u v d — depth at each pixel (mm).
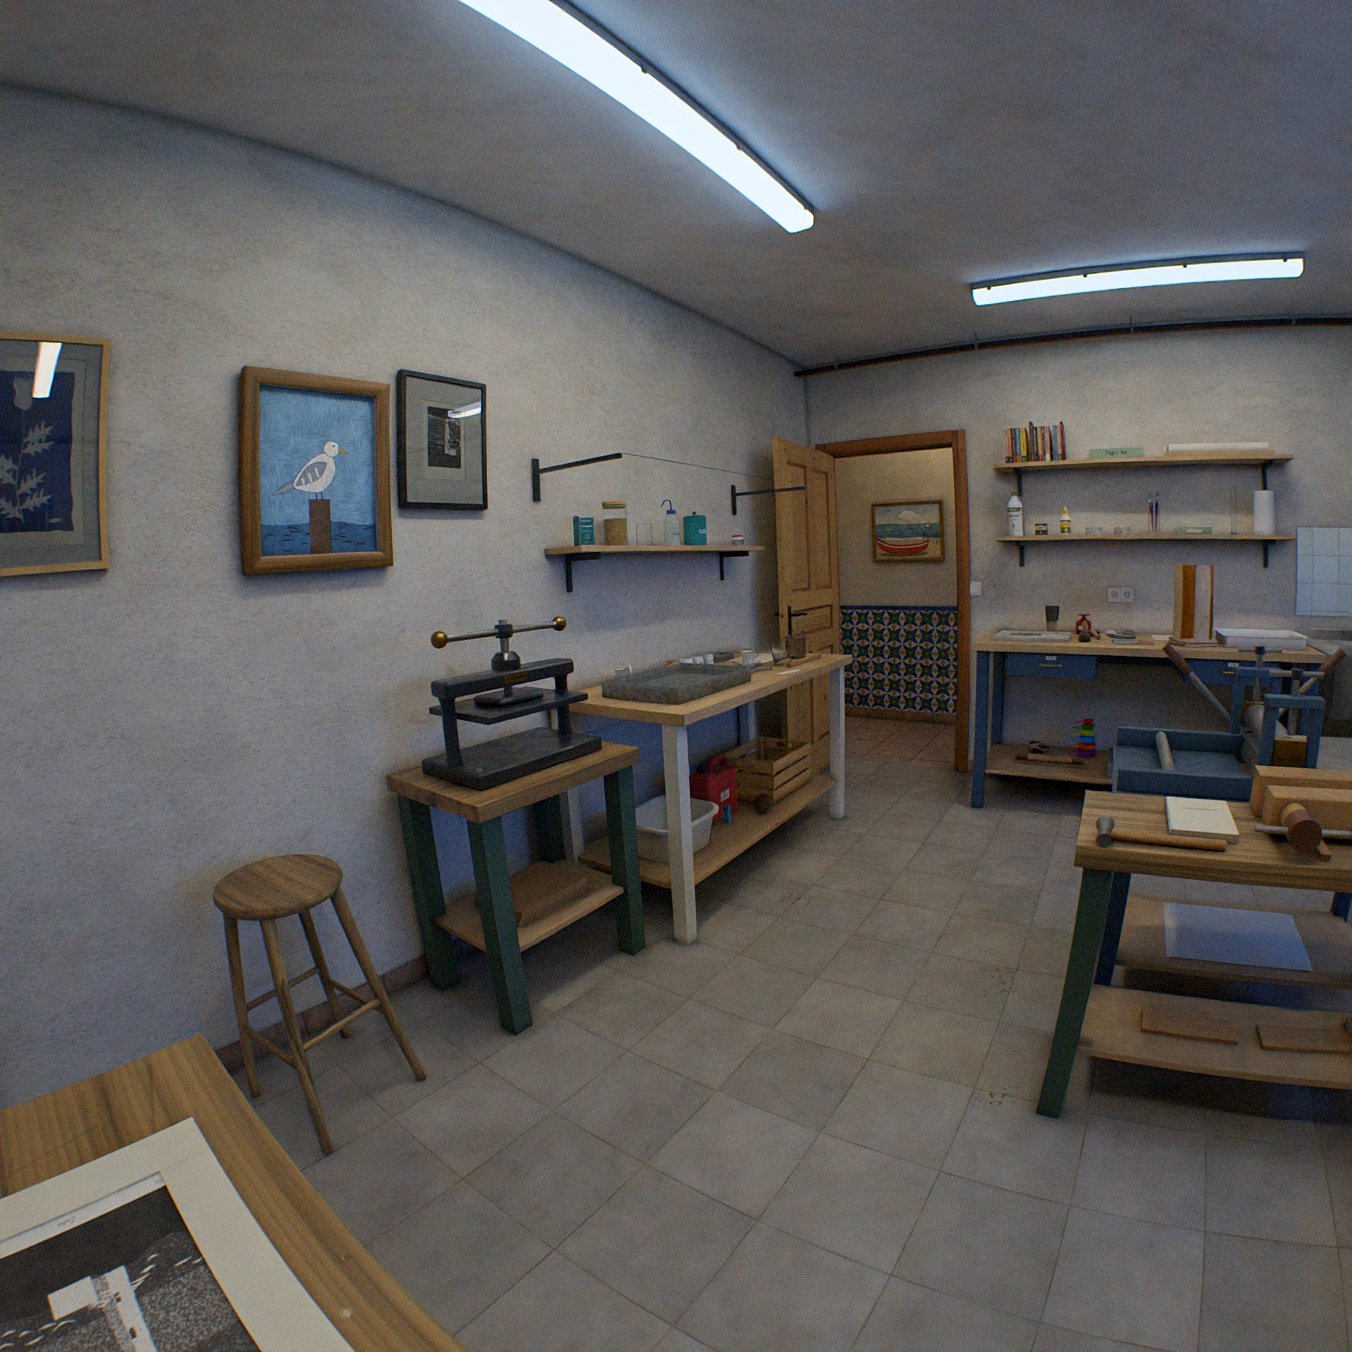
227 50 1003
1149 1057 1152
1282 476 2722
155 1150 338
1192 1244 816
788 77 1416
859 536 5451
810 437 4299
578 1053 1668
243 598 1547
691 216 2207
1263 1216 811
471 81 1340
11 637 1055
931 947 2109
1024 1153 1175
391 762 1948
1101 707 3458
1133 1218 924
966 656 3880
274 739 1629
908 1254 970
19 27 662
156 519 1336
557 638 2536
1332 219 1604
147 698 1336
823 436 4246
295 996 1634
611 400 2726
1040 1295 814
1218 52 1030
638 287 2826
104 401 1168
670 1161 1275
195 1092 418
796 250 2510
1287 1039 1053
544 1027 1783
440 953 1941
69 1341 169
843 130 1656
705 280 2810
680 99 1471
